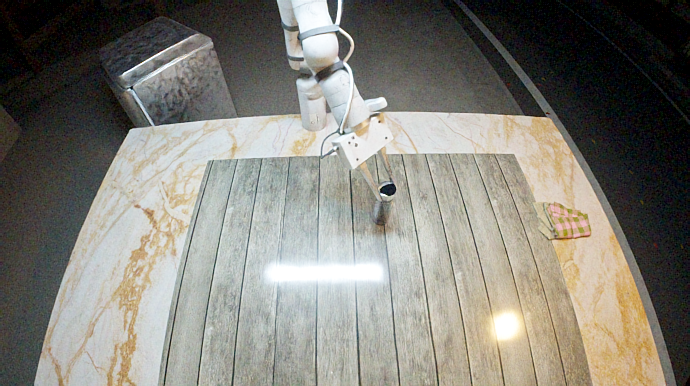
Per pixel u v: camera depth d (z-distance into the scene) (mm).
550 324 604
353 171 914
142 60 1339
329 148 978
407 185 876
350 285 705
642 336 535
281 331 643
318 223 811
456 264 723
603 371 509
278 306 678
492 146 968
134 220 834
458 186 868
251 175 919
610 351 534
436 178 888
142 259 755
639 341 529
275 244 777
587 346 555
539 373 538
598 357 533
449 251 745
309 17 496
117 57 1417
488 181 875
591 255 702
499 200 832
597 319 591
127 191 904
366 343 621
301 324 652
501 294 665
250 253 763
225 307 677
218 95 1839
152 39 1503
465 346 600
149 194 893
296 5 497
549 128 1027
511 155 939
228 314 666
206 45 1552
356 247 765
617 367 505
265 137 1022
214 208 850
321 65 533
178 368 583
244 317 662
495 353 582
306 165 935
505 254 728
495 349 587
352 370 587
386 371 582
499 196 840
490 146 968
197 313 666
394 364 590
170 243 785
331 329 644
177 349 610
